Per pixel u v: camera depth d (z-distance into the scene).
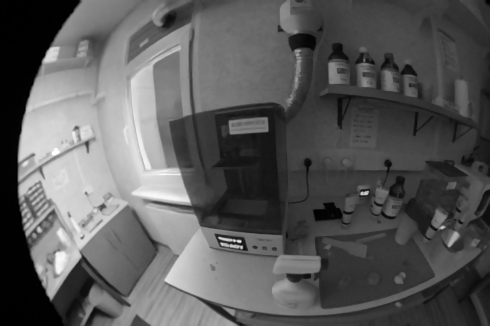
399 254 0.394
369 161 0.677
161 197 0.801
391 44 0.438
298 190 0.830
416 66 0.456
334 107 0.631
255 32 0.500
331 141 0.700
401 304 0.544
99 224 0.554
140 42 0.469
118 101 0.652
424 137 0.614
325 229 0.585
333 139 0.695
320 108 0.641
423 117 0.569
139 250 0.952
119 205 0.846
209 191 0.371
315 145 0.717
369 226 0.565
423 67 0.445
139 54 0.516
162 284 0.899
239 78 0.608
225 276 0.393
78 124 0.450
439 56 0.359
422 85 0.413
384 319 0.609
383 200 0.538
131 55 0.506
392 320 0.571
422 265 0.315
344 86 0.418
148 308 0.600
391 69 0.400
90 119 0.607
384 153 0.650
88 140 0.574
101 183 0.852
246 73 0.596
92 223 0.521
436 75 0.438
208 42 0.521
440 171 0.368
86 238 0.374
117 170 0.959
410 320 0.492
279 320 0.666
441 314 0.357
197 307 0.794
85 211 0.576
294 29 0.387
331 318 0.643
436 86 0.468
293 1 0.282
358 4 0.361
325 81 0.585
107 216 0.672
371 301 0.274
